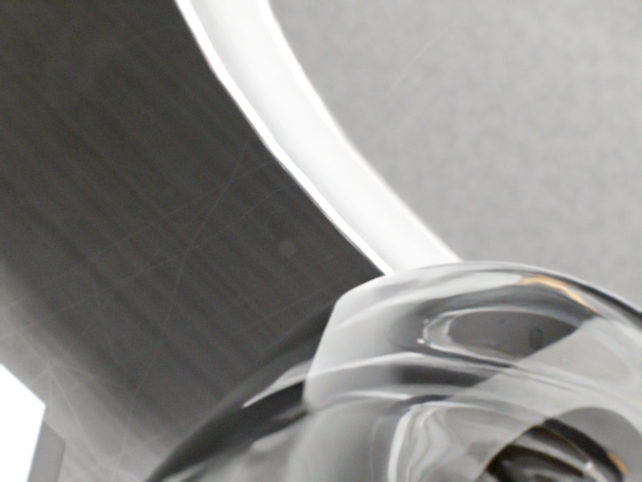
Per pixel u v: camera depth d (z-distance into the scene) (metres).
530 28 0.301
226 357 0.307
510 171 0.303
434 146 0.302
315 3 0.300
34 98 0.302
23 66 0.301
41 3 0.301
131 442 0.307
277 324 0.306
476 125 0.302
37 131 0.302
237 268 0.305
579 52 0.302
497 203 0.303
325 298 0.306
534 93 0.302
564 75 0.302
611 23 0.302
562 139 0.303
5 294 0.304
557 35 0.302
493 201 0.303
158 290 0.305
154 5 0.301
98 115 0.302
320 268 0.306
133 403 0.306
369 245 0.268
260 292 0.306
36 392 0.306
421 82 0.301
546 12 0.301
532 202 0.304
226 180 0.304
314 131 0.289
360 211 0.279
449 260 0.301
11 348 0.305
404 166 0.302
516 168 0.303
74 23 0.301
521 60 0.302
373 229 0.277
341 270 0.306
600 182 0.304
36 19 0.301
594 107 0.303
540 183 0.303
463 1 0.301
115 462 0.307
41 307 0.305
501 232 0.304
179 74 0.303
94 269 0.304
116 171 0.303
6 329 0.305
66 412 0.306
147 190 0.304
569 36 0.302
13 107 0.302
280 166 0.304
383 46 0.301
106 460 0.307
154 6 0.301
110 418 0.306
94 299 0.305
